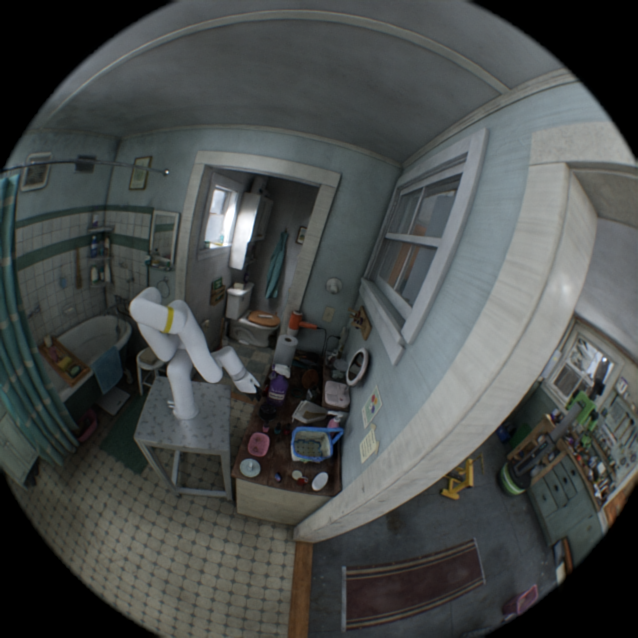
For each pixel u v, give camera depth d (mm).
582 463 745
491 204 349
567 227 159
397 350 661
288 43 242
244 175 1768
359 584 669
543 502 950
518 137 215
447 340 449
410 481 430
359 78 397
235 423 1742
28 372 299
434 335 508
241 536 876
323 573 745
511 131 230
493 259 341
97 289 1374
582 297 1059
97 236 1169
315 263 1403
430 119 505
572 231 158
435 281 533
